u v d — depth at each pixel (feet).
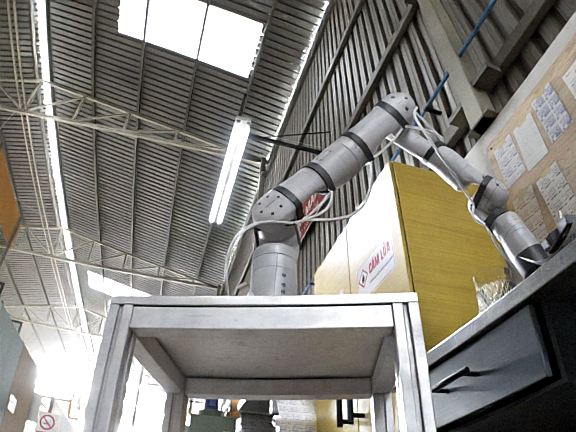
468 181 3.371
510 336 2.312
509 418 2.489
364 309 2.125
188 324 2.105
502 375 2.297
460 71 6.645
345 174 3.305
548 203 4.599
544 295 2.201
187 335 2.154
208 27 21.980
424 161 3.574
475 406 2.445
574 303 2.290
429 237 4.903
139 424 86.350
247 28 21.665
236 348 2.589
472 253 4.974
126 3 21.713
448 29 7.433
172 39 22.880
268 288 2.729
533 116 5.073
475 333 2.559
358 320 2.090
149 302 2.177
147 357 2.413
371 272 5.350
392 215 5.107
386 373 2.579
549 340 2.184
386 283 4.906
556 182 4.529
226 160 11.224
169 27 22.342
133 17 22.234
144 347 2.306
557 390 2.071
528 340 2.172
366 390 2.918
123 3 21.747
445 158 3.443
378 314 2.105
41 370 66.218
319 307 2.141
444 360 2.887
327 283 6.837
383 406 2.858
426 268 4.607
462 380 2.625
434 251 4.796
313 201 14.678
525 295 2.221
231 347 2.578
